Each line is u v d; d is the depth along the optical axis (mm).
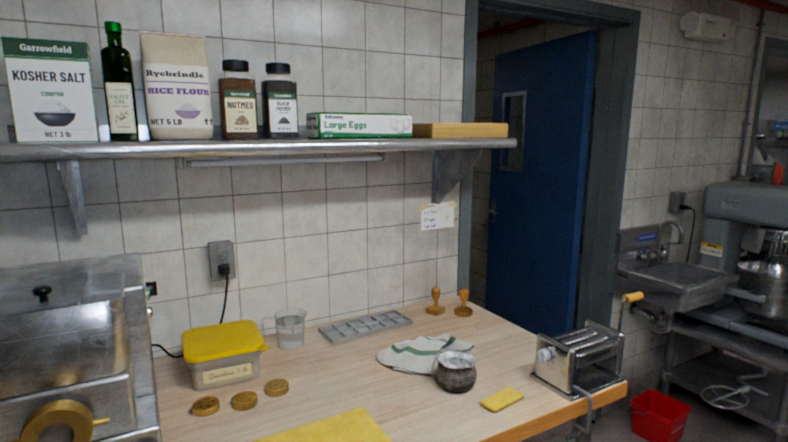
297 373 1293
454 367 1272
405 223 1746
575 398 1161
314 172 1539
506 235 3097
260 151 1152
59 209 1220
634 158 2333
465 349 1413
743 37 2616
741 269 2403
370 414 1108
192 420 1084
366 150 1292
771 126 5084
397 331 1561
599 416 2566
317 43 1470
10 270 1109
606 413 2610
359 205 1640
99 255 1283
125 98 1095
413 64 1646
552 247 2654
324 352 1414
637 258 2414
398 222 1730
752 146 2854
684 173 2567
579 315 2562
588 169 2762
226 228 1434
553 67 2545
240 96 1209
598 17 2037
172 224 1358
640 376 2712
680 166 2537
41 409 809
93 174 1243
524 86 2803
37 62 1000
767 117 5108
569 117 2452
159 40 1122
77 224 1179
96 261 1186
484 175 3583
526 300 2929
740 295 2323
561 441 2378
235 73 1369
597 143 2359
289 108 1280
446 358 1252
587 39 2294
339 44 1504
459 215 1856
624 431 2456
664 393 2676
